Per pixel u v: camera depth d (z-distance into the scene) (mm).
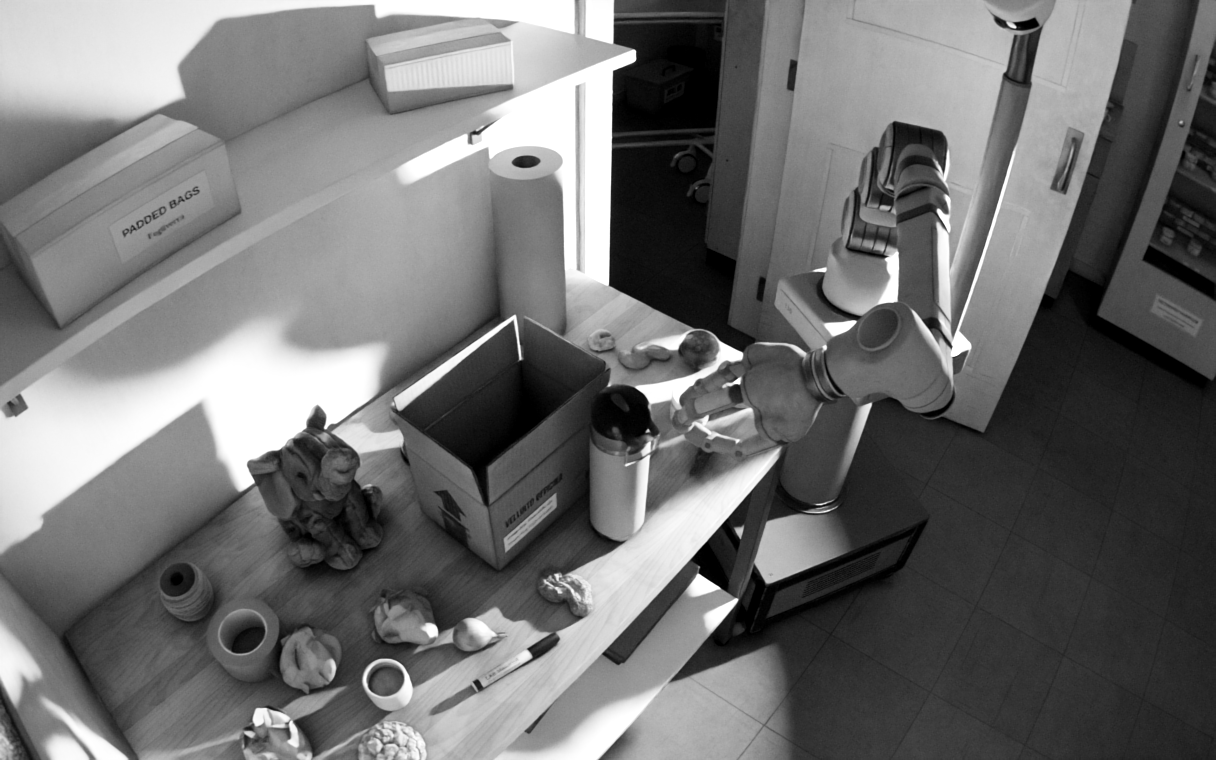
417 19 1063
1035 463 2375
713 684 1849
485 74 961
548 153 1296
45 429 844
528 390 1240
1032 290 2086
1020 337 2197
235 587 1052
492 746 896
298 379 1205
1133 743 1570
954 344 1410
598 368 1095
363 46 1013
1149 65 2480
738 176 2852
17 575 865
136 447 987
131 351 923
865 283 1456
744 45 2519
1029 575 2042
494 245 1452
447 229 1332
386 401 1351
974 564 2088
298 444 984
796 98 2152
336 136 898
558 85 1022
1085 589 1982
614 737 1502
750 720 1769
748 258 2669
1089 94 1656
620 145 3399
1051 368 2736
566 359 1133
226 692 921
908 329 744
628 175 3740
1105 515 2188
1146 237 2521
